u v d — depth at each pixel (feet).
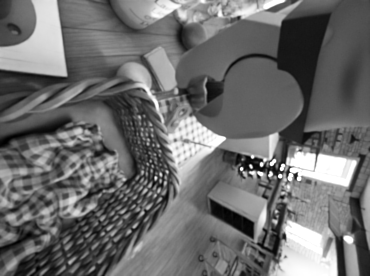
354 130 15.583
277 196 12.409
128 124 0.945
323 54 0.176
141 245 5.167
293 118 0.214
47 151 0.652
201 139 1.864
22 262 0.754
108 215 0.923
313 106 0.218
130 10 0.854
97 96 0.720
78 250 0.778
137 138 0.974
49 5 0.681
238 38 0.208
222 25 1.864
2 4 0.479
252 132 0.301
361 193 17.321
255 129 0.289
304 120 0.221
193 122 1.692
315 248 24.987
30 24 0.622
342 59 0.166
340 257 18.744
